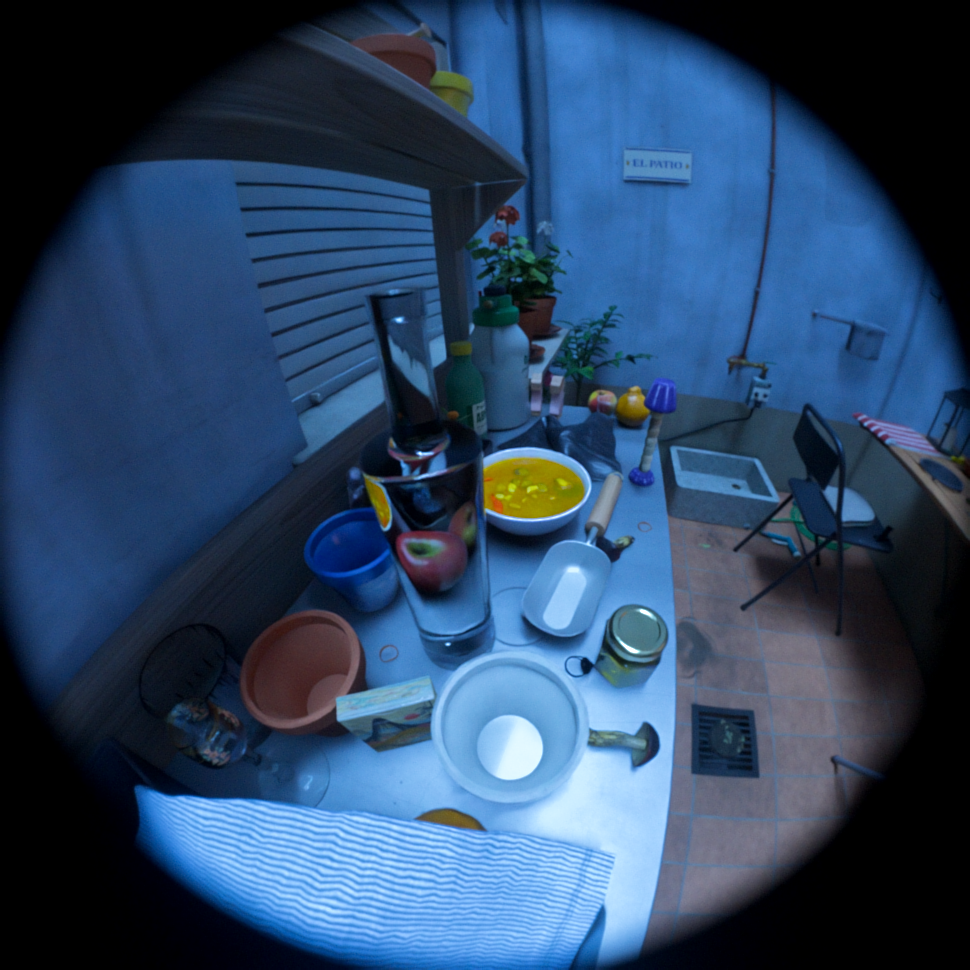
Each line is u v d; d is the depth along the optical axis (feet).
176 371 0.954
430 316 3.324
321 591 1.273
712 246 4.056
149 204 0.677
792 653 3.261
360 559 1.295
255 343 1.237
